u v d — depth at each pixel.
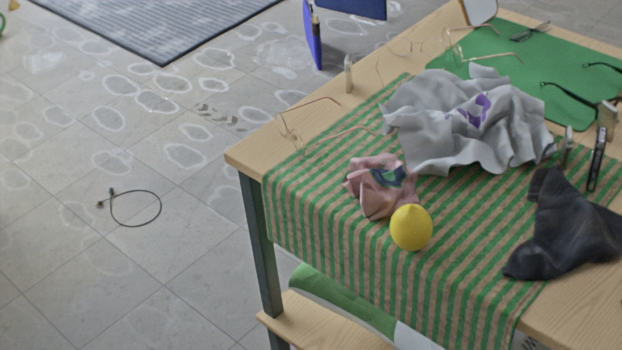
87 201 2.310
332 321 1.541
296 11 3.194
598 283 0.975
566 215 1.060
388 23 3.046
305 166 1.219
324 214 1.136
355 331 1.515
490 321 0.974
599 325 0.920
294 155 1.244
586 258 0.986
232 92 2.729
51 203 2.317
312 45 2.765
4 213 2.297
